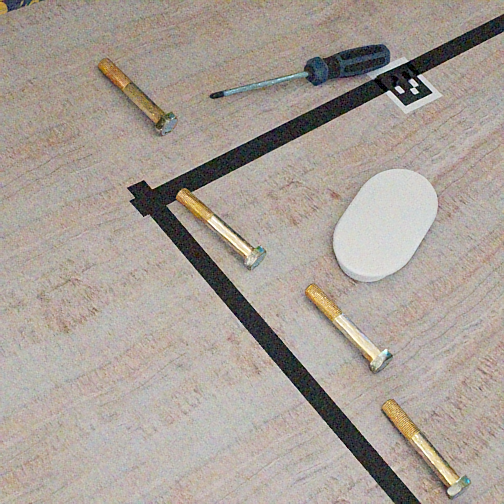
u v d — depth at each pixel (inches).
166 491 38.12
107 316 41.25
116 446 38.48
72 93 46.74
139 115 47.18
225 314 42.89
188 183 45.92
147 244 43.61
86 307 41.19
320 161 48.88
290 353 42.78
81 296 41.39
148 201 44.77
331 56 51.45
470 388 44.48
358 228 46.41
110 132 46.19
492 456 42.98
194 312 42.51
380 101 52.18
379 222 46.83
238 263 44.43
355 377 43.09
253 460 39.78
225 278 43.82
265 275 44.51
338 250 45.46
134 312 41.70
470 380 44.70
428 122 52.37
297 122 49.76
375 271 45.10
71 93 46.72
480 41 56.91
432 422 43.02
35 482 36.90
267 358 42.36
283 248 45.55
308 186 47.85
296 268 45.18
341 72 51.38
